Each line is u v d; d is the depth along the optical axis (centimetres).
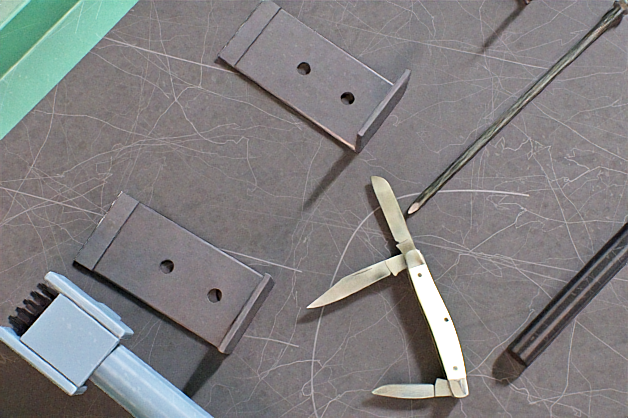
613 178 52.0
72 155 52.7
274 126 52.9
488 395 49.3
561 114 52.9
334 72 53.3
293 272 50.9
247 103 53.3
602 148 52.4
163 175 52.3
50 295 47.6
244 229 51.5
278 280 50.8
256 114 53.1
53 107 53.3
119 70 53.8
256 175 52.3
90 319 46.3
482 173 52.1
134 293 50.4
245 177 52.2
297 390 49.5
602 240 51.2
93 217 51.8
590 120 52.8
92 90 53.5
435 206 51.7
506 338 50.0
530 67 53.6
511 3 54.5
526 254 51.0
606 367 49.6
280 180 52.2
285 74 53.3
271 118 53.0
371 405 49.2
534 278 50.7
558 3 54.4
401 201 51.8
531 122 52.8
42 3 51.8
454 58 53.7
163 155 52.6
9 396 49.6
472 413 49.1
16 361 50.0
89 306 46.5
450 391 48.5
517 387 49.4
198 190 52.1
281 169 52.3
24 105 53.4
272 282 49.0
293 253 51.2
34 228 51.7
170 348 50.1
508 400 49.2
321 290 50.7
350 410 49.2
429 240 51.3
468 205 51.7
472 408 49.1
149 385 46.6
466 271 50.8
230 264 50.7
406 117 53.0
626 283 50.6
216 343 49.7
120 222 51.4
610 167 52.1
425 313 49.1
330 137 52.7
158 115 53.2
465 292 50.6
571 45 53.8
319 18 54.4
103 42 54.2
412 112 53.0
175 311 50.2
